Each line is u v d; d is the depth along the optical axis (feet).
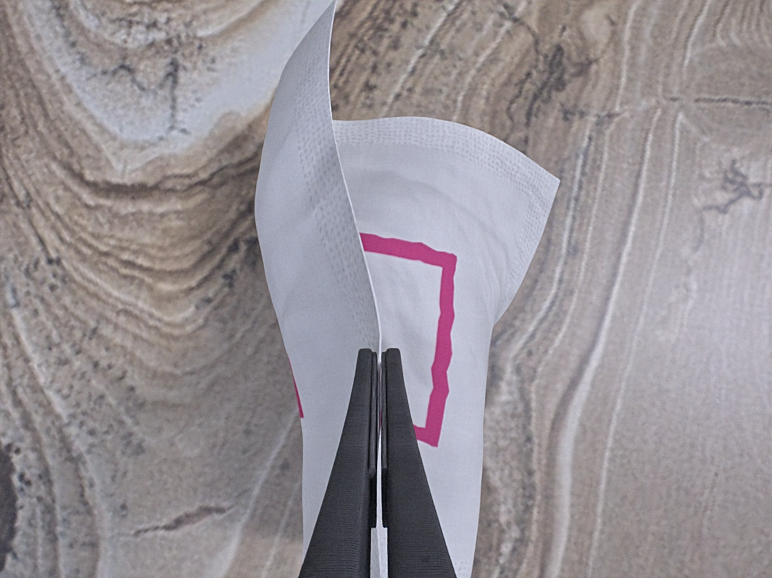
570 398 0.744
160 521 0.724
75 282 0.746
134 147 0.761
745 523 0.735
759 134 0.775
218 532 0.724
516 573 0.726
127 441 0.731
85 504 0.724
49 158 0.758
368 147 0.631
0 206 0.752
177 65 0.770
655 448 0.740
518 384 0.744
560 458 0.738
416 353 0.581
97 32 0.772
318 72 0.488
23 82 0.765
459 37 0.779
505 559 0.727
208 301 0.746
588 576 0.727
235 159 0.762
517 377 0.745
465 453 0.608
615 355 0.749
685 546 0.731
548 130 0.771
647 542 0.731
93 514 0.723
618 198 0.765
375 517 0.299
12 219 0.751
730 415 0.745
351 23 0.779
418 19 0.780
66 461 0.728
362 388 0.342
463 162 0.641
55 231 0.751
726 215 0.766
